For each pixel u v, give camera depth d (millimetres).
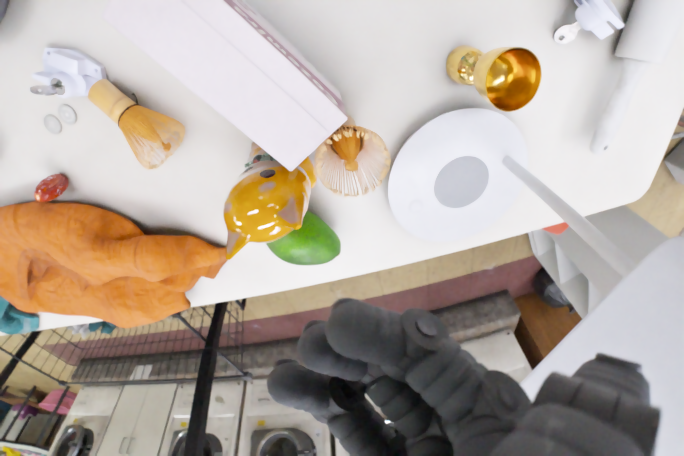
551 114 297
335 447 1645
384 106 288
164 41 142
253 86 166
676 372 69
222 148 302
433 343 62
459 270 1759
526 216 395
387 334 62
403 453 71
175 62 150
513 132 294
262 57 156
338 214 370
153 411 1920
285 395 73
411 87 276
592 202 388
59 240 290
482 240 418
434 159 311
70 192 313
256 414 1793
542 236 1552
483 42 247
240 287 446
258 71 160
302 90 171
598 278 942
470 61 233
